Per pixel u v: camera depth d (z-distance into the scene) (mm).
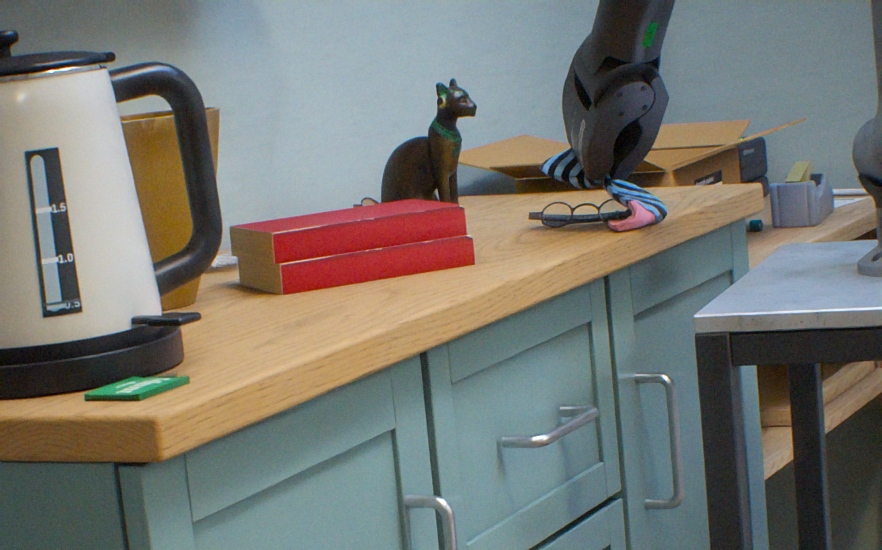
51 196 1524
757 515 2469
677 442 2151
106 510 1452
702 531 2332
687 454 2293
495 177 2872
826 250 2249
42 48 2036
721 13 3246
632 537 2151
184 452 1443
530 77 2965
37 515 1478
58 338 1533
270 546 1583
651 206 2124
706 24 3260
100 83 1554
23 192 1521
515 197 2515
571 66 2095
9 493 1485
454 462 1821
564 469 2024
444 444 1806
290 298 1882
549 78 3018
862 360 1892
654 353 2213
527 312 1942
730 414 1938
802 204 2827
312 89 2467
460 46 2784
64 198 1527
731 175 2750
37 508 1477
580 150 2096
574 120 2094
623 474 2138
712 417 1944
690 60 3284
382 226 1938
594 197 2432
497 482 1903
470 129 2809
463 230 1969
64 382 1526
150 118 1821
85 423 1439
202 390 1486
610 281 2103
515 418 1933
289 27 2423
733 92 3265
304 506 1624
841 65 3182
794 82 3220
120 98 1601
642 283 2172
